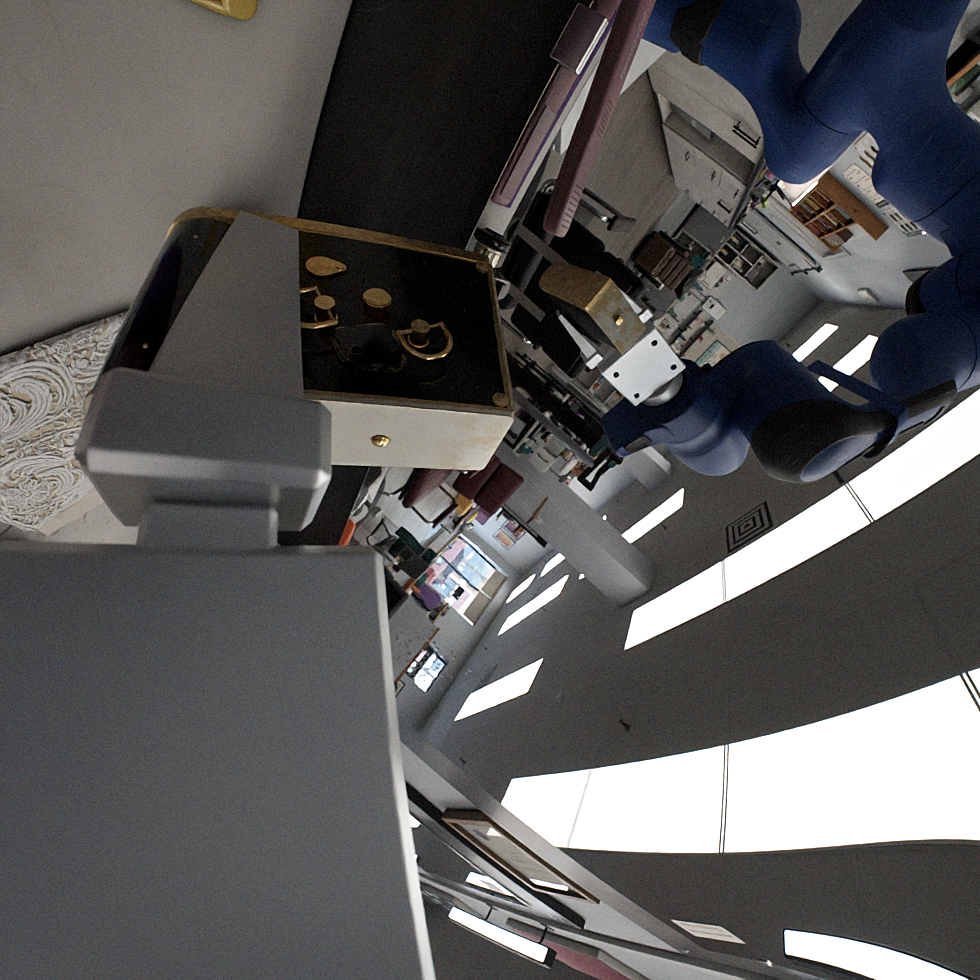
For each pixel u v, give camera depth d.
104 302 0.179
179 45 0.126
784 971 0.446
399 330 0.082
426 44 0.159
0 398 0.154
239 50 0.143
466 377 0.083
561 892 0.728
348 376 0.073
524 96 0.154
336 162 0.212
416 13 0.153
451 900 1.743
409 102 0.177
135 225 0.166
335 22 0.163
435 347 0.083
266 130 0.183
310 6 0.149
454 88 0.165
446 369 0.082
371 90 0.182
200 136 0.160
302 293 0.073
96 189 0.141
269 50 0.152
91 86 0.115
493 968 1.758
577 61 0.133
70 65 0.107
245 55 0.147
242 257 0.056
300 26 0.153
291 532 0.463
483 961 1.849
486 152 0.174
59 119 0.114
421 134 0.183
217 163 0.177
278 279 0.058
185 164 0.165
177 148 0.156
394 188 0.204
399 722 0.601
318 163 0.218
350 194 0.218
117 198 0.150
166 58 0.126
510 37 0.144
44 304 0.154
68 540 0.258
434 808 0.872
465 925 1.201
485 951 1.907
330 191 0.223
